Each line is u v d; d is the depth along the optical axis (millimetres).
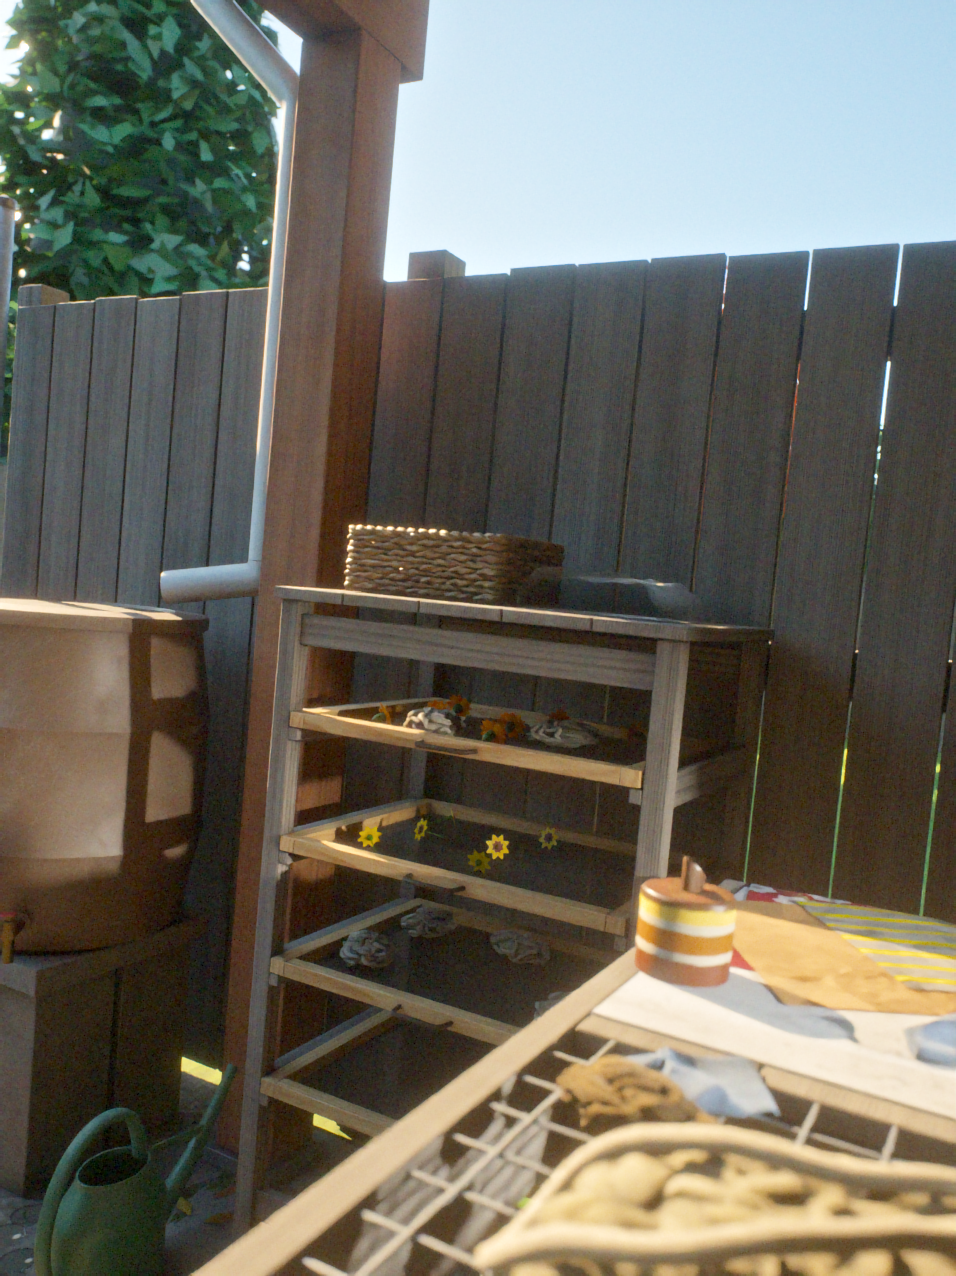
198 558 2455
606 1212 440
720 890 986
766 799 1830
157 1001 2203
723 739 1865
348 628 1652
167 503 2501
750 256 1835
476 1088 721
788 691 1810
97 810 1940
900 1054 835
